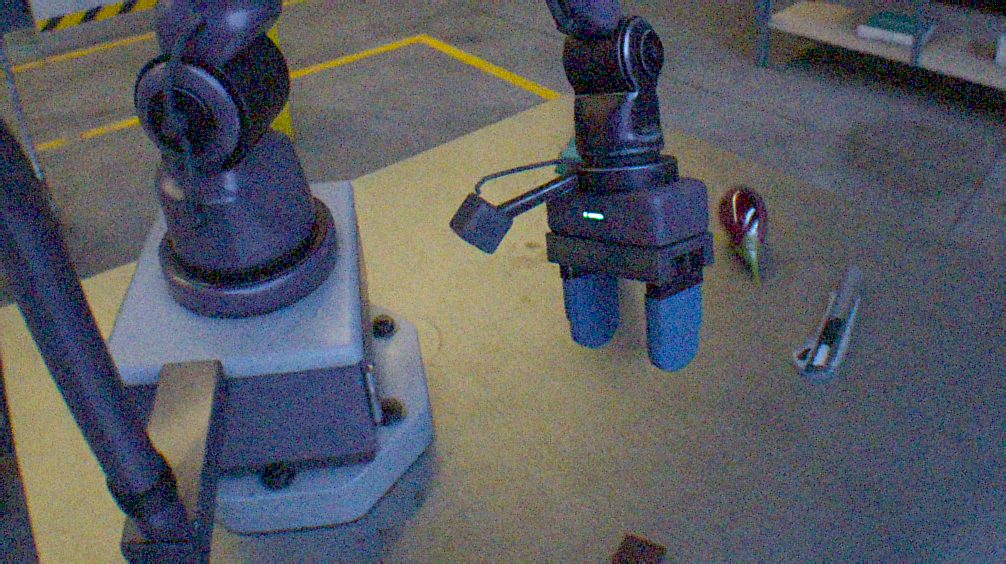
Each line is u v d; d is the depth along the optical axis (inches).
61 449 18.00
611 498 17.17
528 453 18.94
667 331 14.16
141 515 9.57
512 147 38.00
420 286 26.95
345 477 16.37
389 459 17.52
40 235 8.01
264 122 16.37
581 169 15.43
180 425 12.63
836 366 20.95
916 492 15.69
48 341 8.33
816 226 29.06
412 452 18.51
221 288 15.82
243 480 16.06
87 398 8.76
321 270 17.29
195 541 10.00
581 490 17.52
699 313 14.91
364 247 29.56
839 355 21.06
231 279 16.07
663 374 21.74
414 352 21.13
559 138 38.76
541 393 21.31
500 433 19.75
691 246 14.64
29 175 7.64
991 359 19.94
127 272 27.36
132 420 9.49
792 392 20.27
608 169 15.02
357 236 20.93
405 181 34.91
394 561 15.39
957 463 16.28
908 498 15.56
